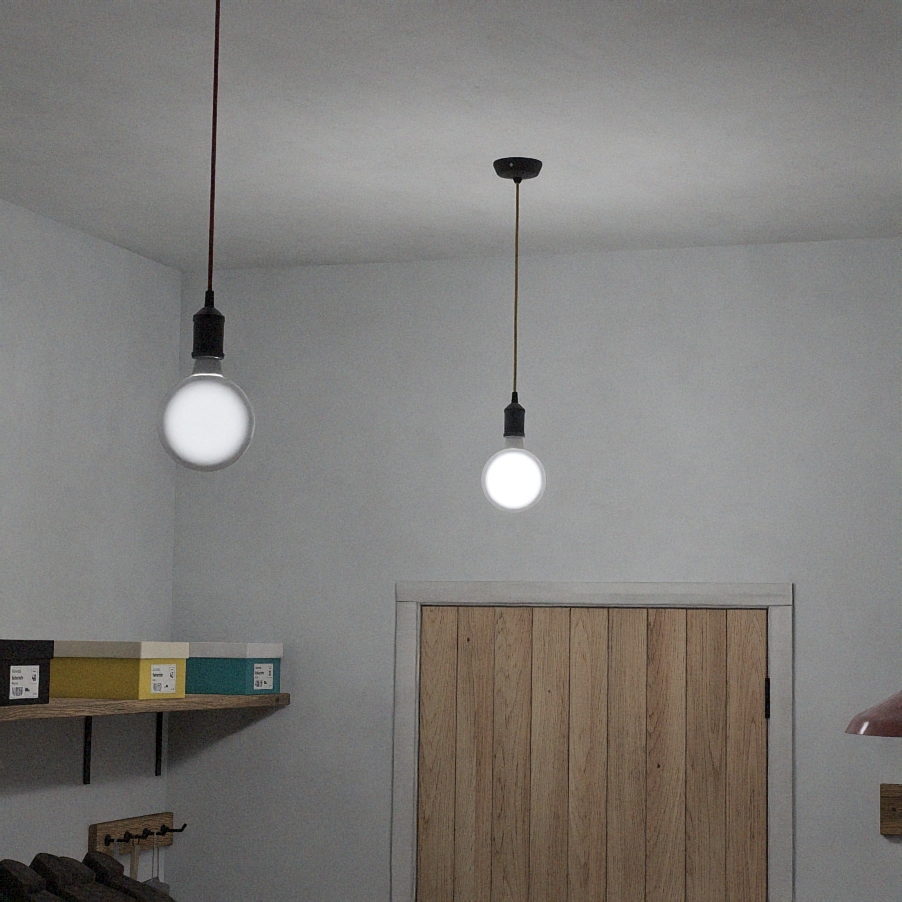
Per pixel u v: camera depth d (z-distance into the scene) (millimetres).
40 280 4433
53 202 4314
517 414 3827
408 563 4830
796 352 4579
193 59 3236
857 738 4451
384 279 4922
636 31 3051
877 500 4488
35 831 4376
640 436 4677
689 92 3381
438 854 4737
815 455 4542
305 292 4987
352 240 4668
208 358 2541
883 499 4484
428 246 4724
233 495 4995
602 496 4692
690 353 4658
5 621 4272
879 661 4452
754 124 3579
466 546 4787
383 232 4572
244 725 4925
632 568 4652
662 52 3156
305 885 4834
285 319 4997
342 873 4806
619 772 4617
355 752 4826
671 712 4592
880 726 3042
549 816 4660
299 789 4863
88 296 4639
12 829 4286
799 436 4558
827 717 4476
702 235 4547
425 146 3776
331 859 4819
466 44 3131
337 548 4892
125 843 4718
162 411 2514
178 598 5016
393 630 4825
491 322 4822
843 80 3295
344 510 4896
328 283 4969
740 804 4521
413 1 2926
